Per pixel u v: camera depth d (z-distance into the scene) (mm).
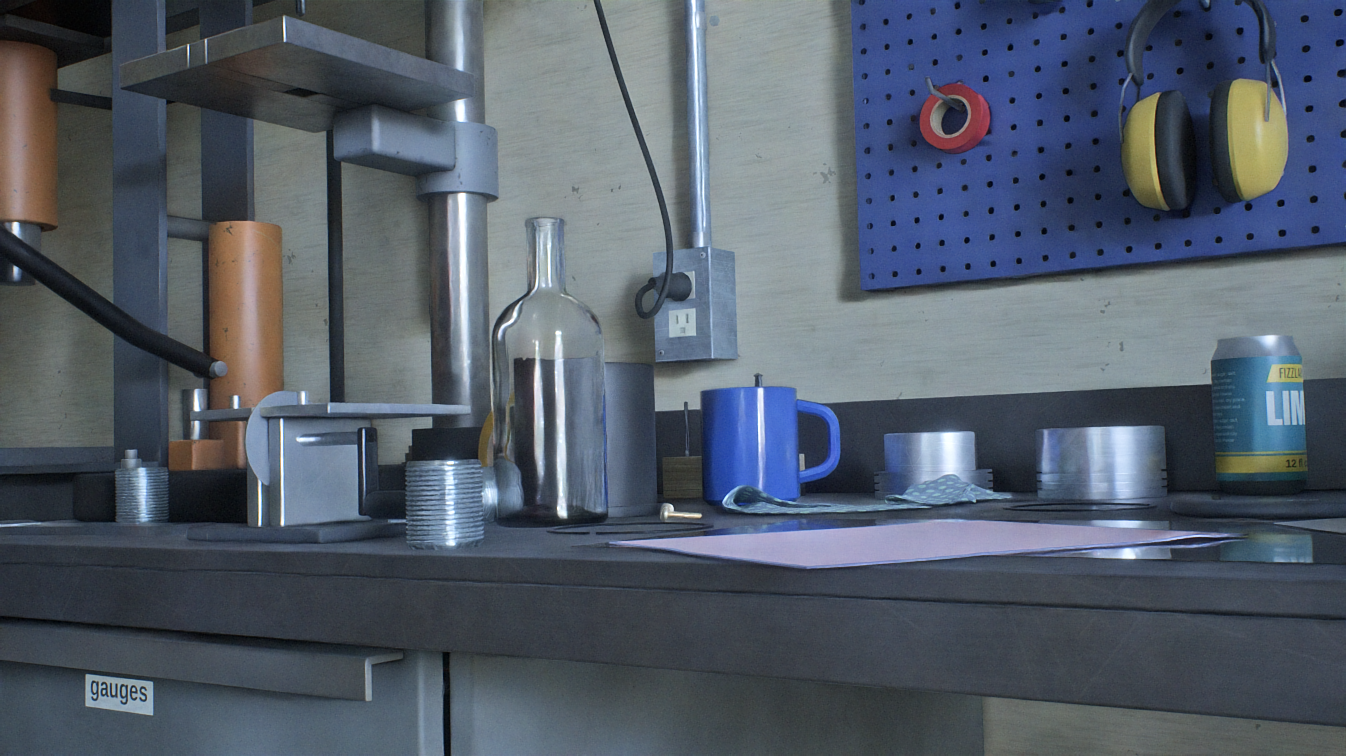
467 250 1362
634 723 815
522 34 1641
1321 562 472
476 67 1382
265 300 1382
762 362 1436
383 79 1193
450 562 633
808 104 1414
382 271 1765
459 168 1352
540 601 601
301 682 712
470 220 1365
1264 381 1042
